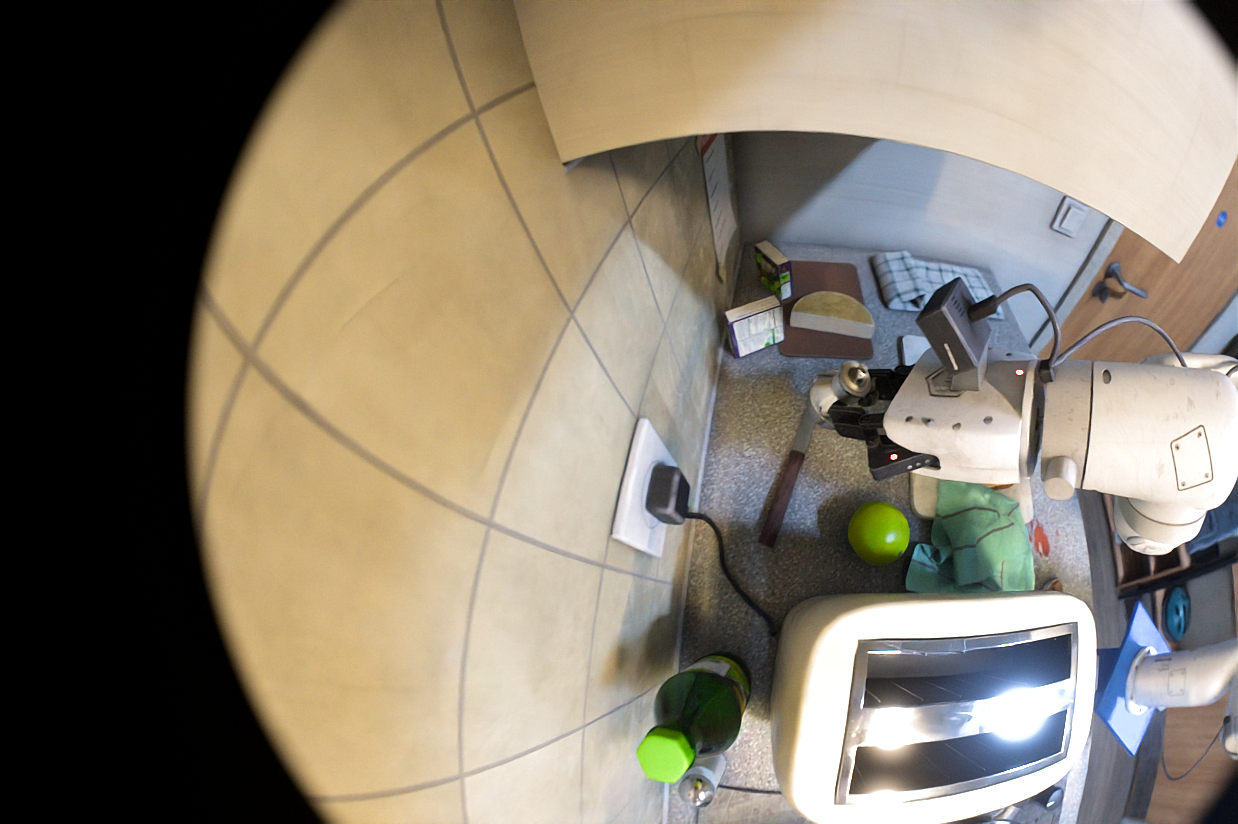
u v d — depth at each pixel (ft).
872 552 1.036
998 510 1.056
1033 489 1.262
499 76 0.194
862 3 0.193
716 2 0.205
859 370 0.944
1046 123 0.243
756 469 1.390
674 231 0.893
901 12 0.192
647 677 0.765
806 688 0.510
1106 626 2.872
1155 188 0.215
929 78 0.254
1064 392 0.440
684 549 1.173
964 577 0.988
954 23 0.183
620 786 0.497
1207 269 1.062
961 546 1.038
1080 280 1.841
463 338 0.265
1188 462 0.232
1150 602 2.636
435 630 0.199
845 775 0.410
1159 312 1.749
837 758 0.432
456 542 0.254
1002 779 0.341
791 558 1.209
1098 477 0.395
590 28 0.210
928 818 0.333
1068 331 2.367
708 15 0.218
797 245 2.161
